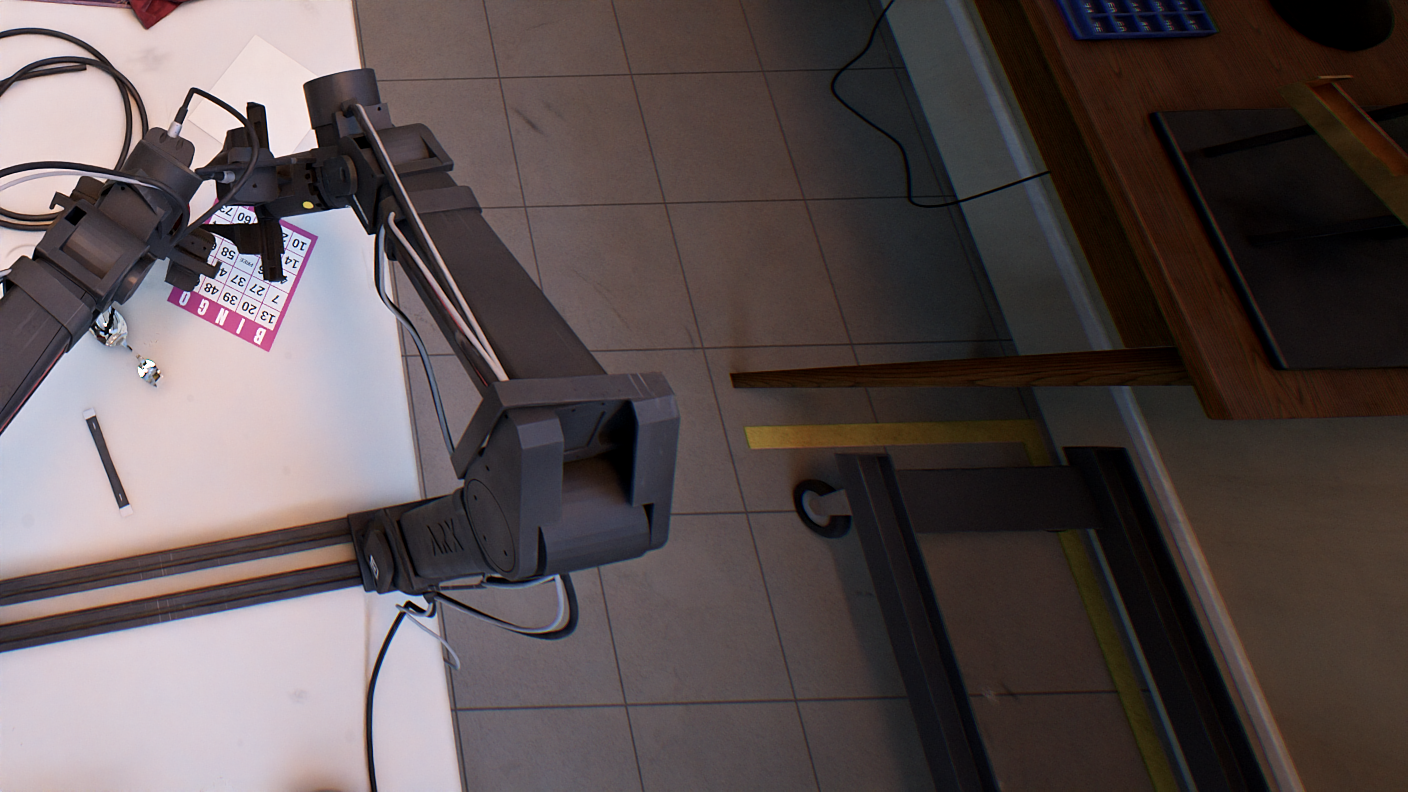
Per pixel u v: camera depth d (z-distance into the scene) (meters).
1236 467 1.253
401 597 0.760
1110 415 1.402
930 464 1.478
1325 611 1.164
